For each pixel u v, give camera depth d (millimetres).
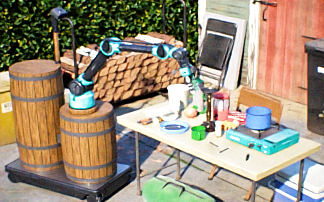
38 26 5886
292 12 5941
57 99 4361
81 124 4134
